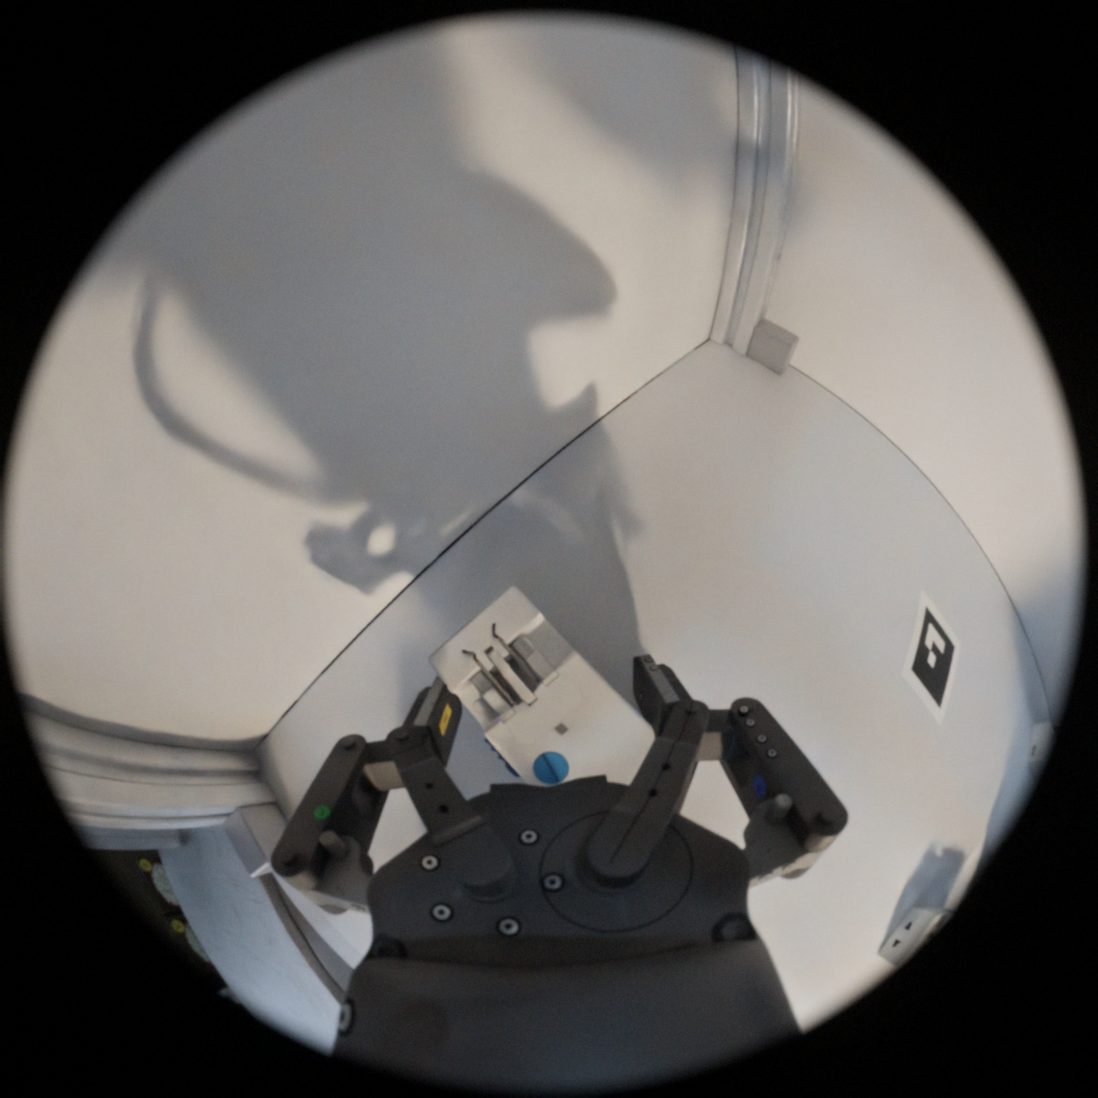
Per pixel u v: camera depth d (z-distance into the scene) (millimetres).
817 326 179
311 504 103
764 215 115
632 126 53
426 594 177
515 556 180
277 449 80
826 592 146
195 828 110
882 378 156
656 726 104
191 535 67
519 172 61
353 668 163
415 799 61
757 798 62
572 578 171
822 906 61
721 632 149
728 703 133
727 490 182
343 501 115
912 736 93
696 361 239
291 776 135
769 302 200
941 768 71
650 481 190
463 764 137
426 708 108
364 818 69
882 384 160
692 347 243
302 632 134
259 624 110
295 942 73
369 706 153
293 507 97
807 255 133
